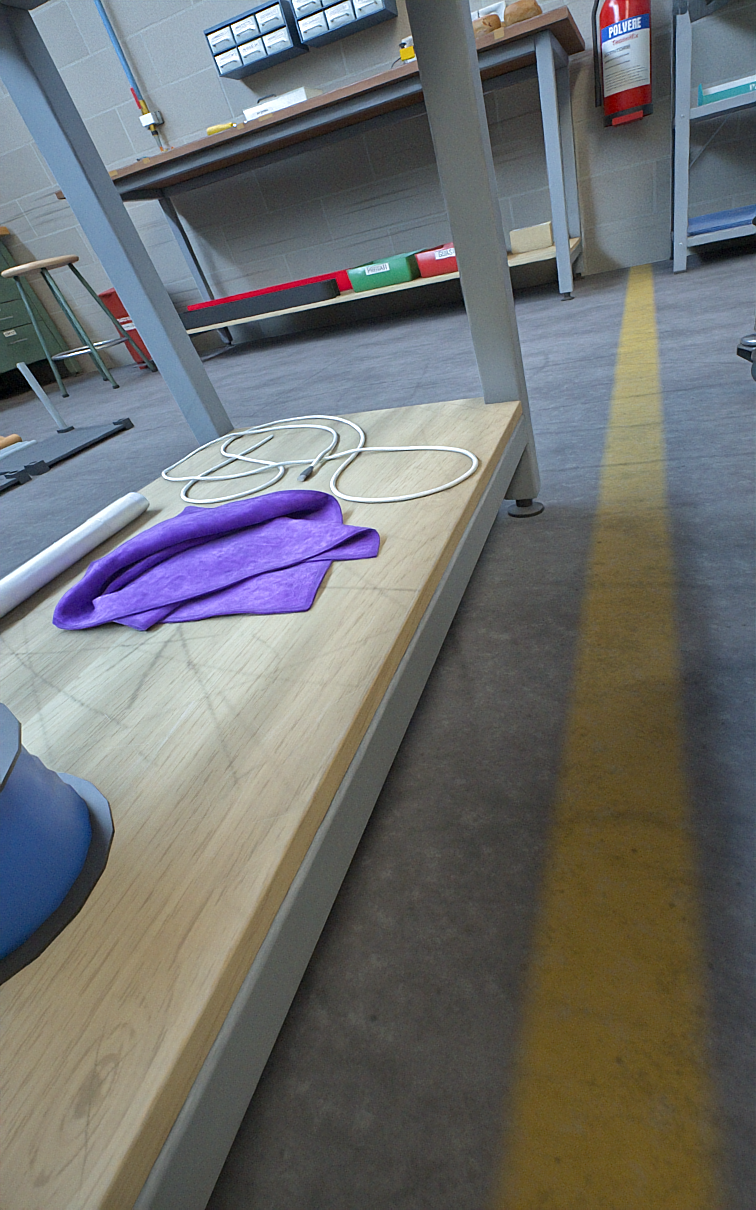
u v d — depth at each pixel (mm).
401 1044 304
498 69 2018
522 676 516
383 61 2259
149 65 2482
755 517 651
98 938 214
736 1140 249
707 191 2251
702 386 1046
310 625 362
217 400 816
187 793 266
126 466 1453
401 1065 296
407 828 412
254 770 269
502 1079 283
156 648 378
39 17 2476
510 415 625
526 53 1711
